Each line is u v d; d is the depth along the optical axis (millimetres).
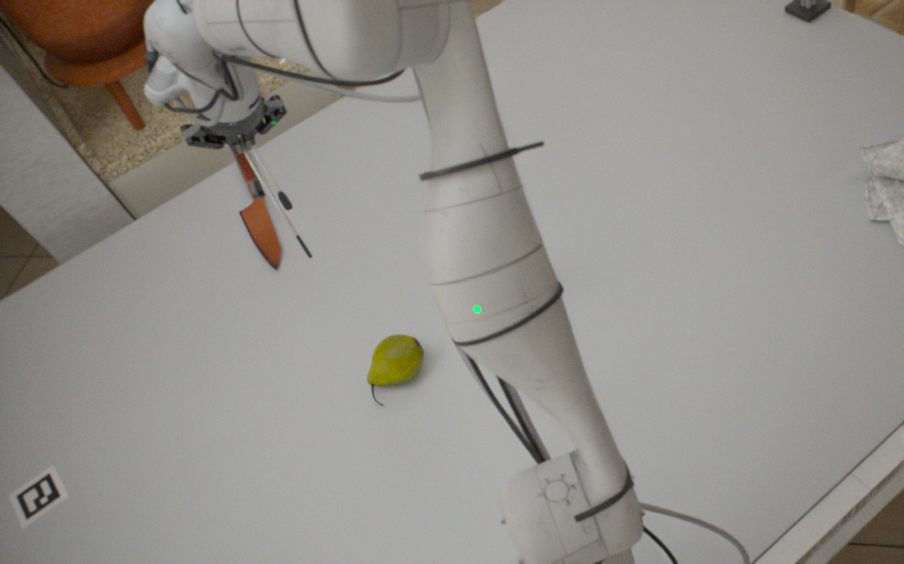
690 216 1253
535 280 592
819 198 1234
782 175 1273
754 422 1032
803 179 1262
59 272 1400
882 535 1783
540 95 1481
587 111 1435
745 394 1057
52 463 1164
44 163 1416
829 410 1026
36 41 1409
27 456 1178
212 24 679
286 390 1176
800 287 1143
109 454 1158
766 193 1256
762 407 1043
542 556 638
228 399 1183
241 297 1299
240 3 619
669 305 1160
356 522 1036
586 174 1342
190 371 1225
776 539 941
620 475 644
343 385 1166
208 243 1385
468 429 1091
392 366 1113
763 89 1397
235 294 1305
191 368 1228
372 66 536
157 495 1105
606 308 1174
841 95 1359
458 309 591
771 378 1065
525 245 587
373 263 1298
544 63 1535
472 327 592
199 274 1344
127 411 1198
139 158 1530
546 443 1060
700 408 1055
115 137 1555
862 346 1072
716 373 1082
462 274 577
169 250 1390
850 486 967
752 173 1286
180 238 1404
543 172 1361
